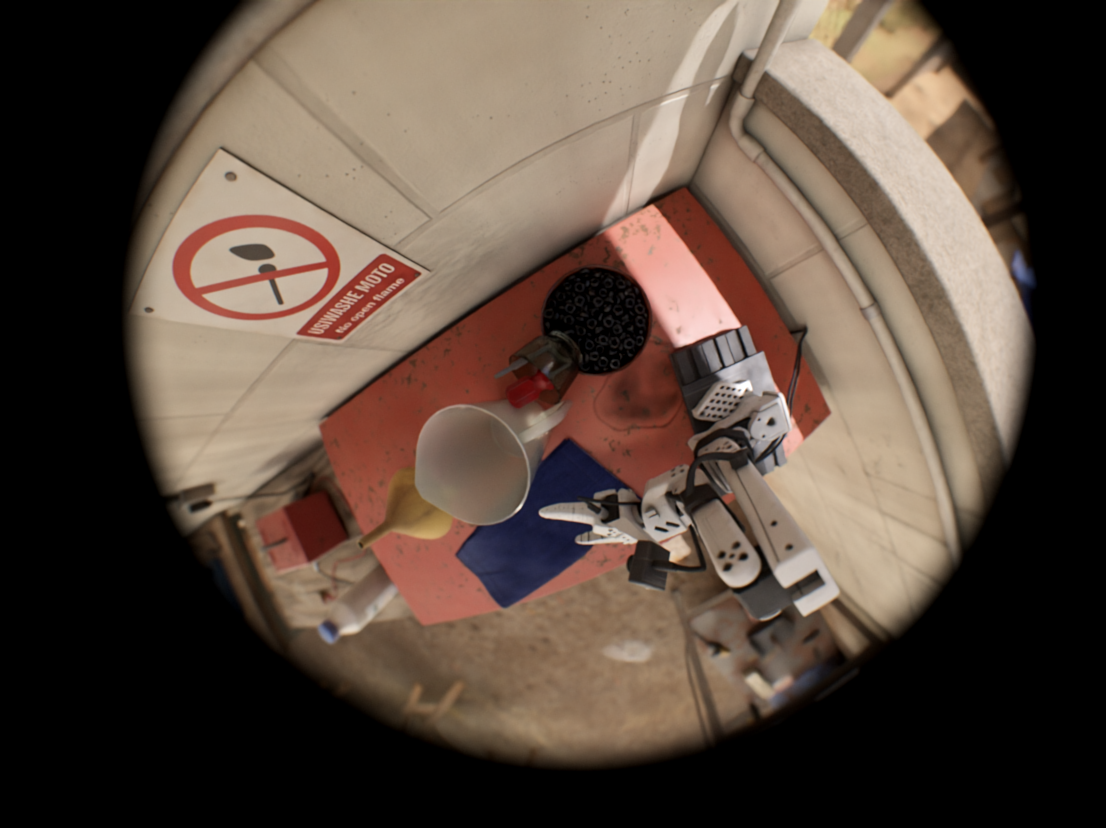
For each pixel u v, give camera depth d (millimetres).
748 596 86
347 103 99
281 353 214
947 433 160
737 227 415
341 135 111
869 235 200
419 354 421
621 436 370
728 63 212
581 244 463
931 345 167
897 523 255
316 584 446
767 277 408
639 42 158
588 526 340
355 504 374
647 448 363
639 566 158
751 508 129
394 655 967
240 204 92
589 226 418
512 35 118
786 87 185
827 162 196
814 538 620
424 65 108
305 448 514
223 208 85
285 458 480
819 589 72
